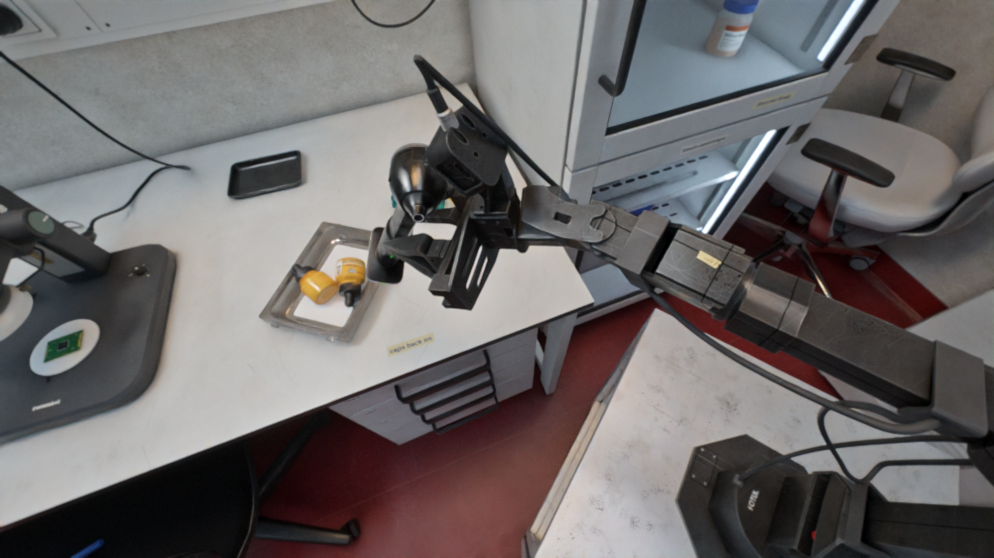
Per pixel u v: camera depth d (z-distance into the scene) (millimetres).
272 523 1025
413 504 1148
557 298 679
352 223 784
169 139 896
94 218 730
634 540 520
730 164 1022
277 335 651
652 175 1004
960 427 191
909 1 1199
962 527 287
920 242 1374
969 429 189
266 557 1084
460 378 767
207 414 581
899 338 222
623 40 492
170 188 851
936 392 199
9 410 559
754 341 248
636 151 684
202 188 849
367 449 1234
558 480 1054
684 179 994
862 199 1050
